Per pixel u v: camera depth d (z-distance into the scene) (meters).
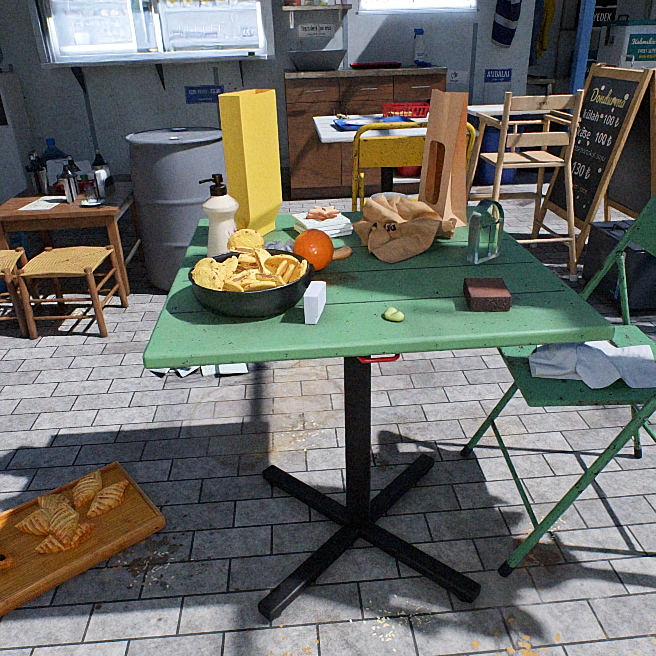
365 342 0.855
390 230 1.215
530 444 1.793
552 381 1.269
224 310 0.908
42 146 4.628
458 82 4.652
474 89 4.688
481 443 1.804
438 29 4.473
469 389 2.076
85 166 4.229
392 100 4.185
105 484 1.647
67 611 1.310
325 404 2.018
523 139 2.705
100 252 2.607
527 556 1.412
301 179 4.386
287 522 1.535
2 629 1.272
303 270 0.976
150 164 2.629
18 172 4.331
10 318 2.500
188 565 1.418
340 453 1.781
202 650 1.219
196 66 4.459
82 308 2.796
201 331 0.897
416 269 1.104
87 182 3.074
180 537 1.498
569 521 1.509
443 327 0.887
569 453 1.749
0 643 1.242
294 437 1.858
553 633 1.230
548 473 1.674
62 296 2.769
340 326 0.899
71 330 2.587
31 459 1.794
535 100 2.631
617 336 1.448
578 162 3.123
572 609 1.279
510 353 1.382
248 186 1.180
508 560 1.344
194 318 0.939
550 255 3.263
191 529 1.522
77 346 2.450
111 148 4.676
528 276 1.058
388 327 0.892
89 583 1.377
